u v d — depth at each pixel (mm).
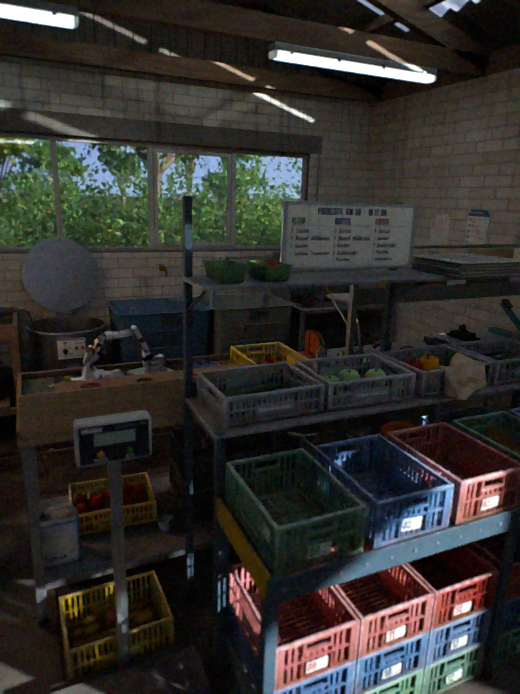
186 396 2065
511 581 1958
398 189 4778
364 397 2021
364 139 5044
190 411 2035
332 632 1609
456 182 4138
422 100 4409
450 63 3675
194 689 1841
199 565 2583
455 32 3627
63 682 1879
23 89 3795
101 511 2439
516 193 3647
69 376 2579
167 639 2130
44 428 1956
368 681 1795
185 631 2190
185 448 2143
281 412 1877
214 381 2099
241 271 1812
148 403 2102
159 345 4082
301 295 5154
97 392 2003
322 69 4659
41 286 4110
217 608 1887
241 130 4523
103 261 4336
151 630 2025
